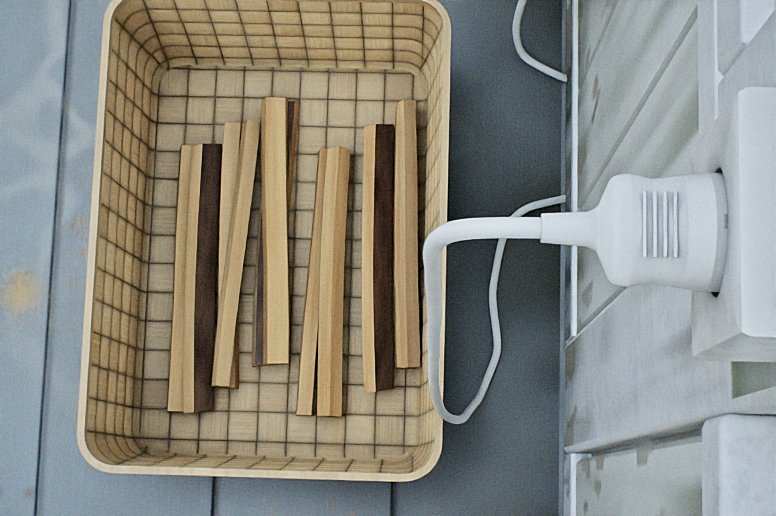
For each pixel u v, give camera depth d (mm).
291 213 1178
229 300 1139
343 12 1091
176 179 1184
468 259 1172
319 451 1145
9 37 1210
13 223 1183
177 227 1162
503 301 1166
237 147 1173
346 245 1172
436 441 1008
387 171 1168
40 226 1182
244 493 1143
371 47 1157
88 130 1195
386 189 1165
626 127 880
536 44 1202
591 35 1062
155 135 1189
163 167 1186
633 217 413
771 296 384
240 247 1149
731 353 428
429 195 1129
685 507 657
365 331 1142
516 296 1166
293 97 1194
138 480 1146
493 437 1148
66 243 1179
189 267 1151
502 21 1206
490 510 1138
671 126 718
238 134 1175
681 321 658
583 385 1026
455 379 1156
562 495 1139
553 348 1159
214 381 1129
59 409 1156
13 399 1158
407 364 1128
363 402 1151
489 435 1148
